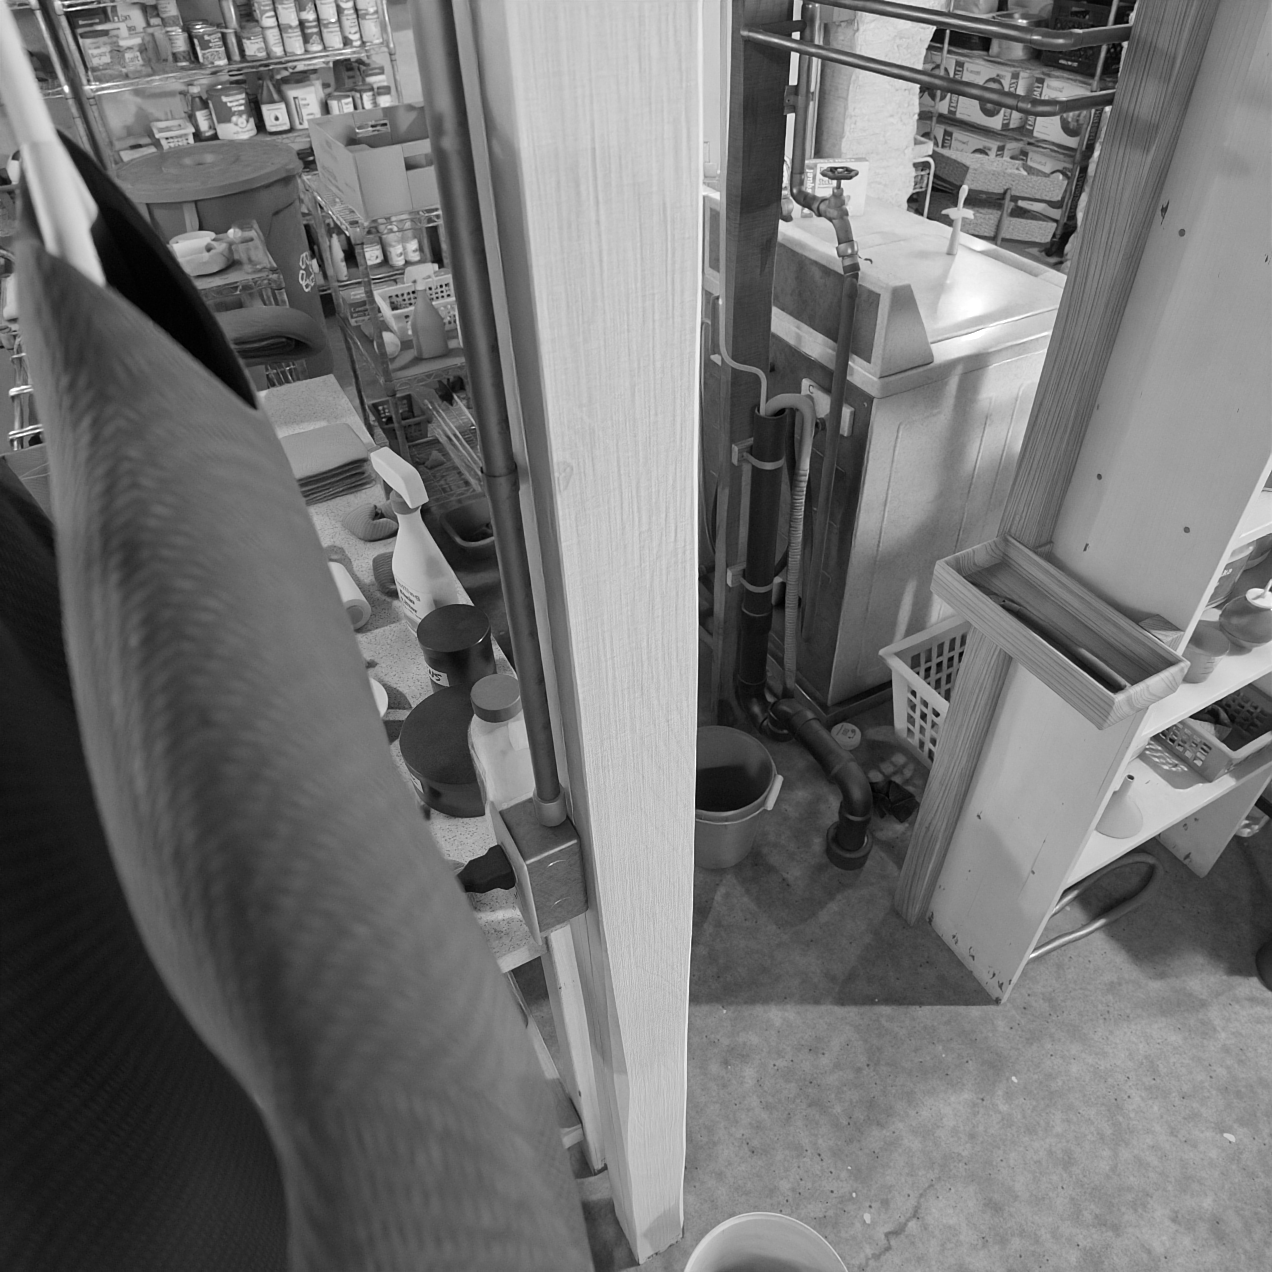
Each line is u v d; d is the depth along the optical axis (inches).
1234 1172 59.57
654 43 14.20
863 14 121.50
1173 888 75.77
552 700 24.80
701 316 87.79
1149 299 39.36
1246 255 35.04
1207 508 40.24
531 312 16.11
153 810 5.48
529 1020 59.81
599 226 15.58
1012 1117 62.90
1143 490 42.91
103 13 136.74
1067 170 173.77
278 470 8.89
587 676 22.16
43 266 6.64
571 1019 45.69
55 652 17.46
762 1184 60.39
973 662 56.08
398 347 106.28
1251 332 35.90
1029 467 46.85
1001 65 178.64
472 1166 5.58
